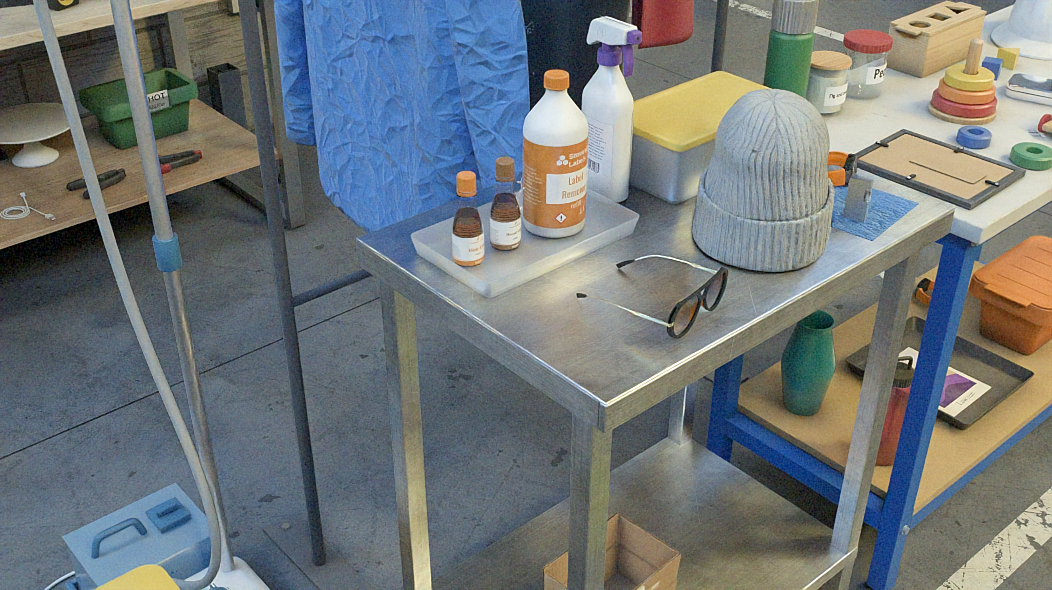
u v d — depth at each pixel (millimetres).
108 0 2863
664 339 1385
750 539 2077
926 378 1936
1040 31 2342
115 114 3259
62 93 1405
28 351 2925
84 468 2543
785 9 1900
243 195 3643
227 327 3019
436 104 1761
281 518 2409
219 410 2719
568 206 1559
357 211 2110
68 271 3260
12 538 2359
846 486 1984
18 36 2659
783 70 1951
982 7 5245
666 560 1884
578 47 1919
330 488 2488
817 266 1531
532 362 1363
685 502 2160
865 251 1565
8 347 2940
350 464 2555
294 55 2080
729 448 2439
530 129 1515
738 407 2388
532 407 2729
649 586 1814
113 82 3410
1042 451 2593
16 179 3198
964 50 2302
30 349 2933
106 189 3146
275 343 2956
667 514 2132
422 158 1826
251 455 2581
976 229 1734
